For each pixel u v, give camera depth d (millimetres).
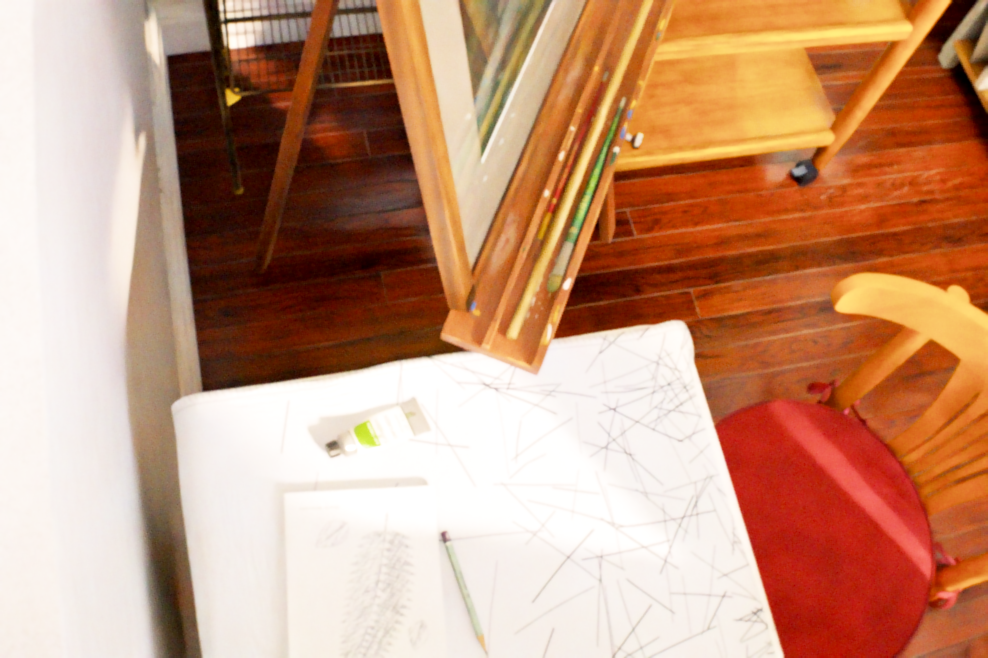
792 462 1369
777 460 1366
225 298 1913
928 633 1806
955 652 1796
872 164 2250
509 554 998
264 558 965
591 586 995
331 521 979
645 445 1065
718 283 2064
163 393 1416
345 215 2020
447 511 1008
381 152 2093
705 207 2139
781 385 1985
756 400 1964
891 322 2080
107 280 1067
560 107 1188
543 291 1082
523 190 1132
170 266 1746
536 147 1151
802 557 1313
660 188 2144
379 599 953
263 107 2104
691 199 2142
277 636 936
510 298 1074
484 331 1054
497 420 1056
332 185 2045
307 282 1949
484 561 992
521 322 1051
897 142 2288
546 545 1007
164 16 2024
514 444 1047
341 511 984
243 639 929
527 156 1122
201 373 1844
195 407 1018
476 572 986
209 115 2079
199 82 2111
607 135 1171
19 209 763
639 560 1012
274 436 1018
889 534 1345
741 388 1971
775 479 1355
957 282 2146
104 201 1124
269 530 977
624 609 989
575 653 965
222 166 2032
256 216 1994
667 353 1110
